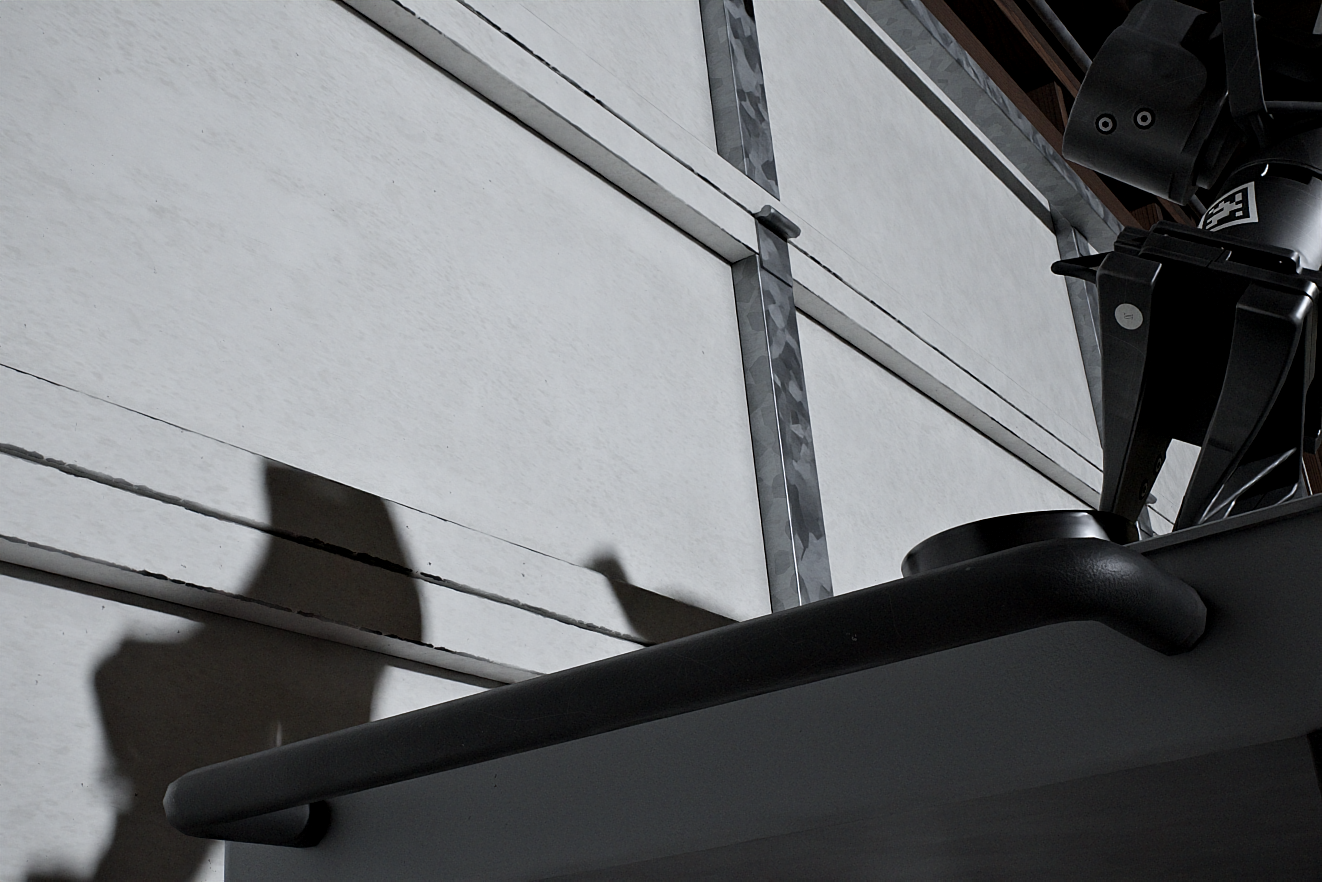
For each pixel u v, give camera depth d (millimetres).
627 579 1257
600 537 1243
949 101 2387
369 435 1049
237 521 891
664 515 1333
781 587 1441
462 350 1164
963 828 543
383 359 1085
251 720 892
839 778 508
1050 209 2687
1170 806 538
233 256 992
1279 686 437
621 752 561
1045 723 473
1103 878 732
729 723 538
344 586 942
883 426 1789
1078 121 618
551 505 1200
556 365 1263
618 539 1263
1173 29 622
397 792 617
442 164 1214
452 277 1181
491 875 580
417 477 1078
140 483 836
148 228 938
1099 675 468
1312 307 511
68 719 792
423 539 1015
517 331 1232
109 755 806
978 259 2270
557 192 1345
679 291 1475
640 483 1316
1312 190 567
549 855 566
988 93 2278
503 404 1187
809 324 1702
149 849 809
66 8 935
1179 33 621
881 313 1802
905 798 494
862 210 1939
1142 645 463
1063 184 2525
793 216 1674
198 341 945
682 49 1642
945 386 1911
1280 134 588
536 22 1338
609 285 1371
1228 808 555
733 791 529
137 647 841
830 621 435
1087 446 2337
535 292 1270
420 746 511
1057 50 3513
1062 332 2524
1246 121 590
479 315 1195
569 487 1227
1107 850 636
